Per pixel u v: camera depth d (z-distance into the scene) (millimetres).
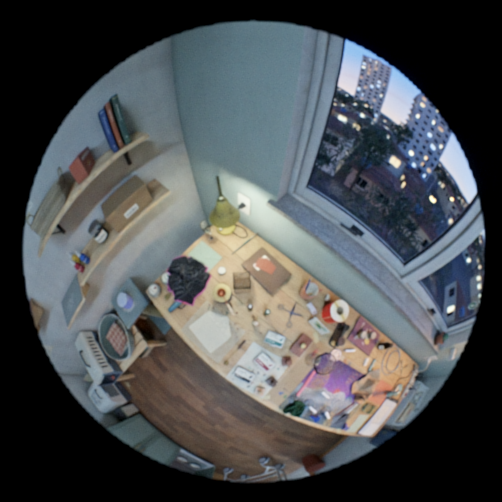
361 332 617
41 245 160
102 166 314
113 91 169
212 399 1000
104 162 320
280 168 492
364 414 392
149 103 376
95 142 295
